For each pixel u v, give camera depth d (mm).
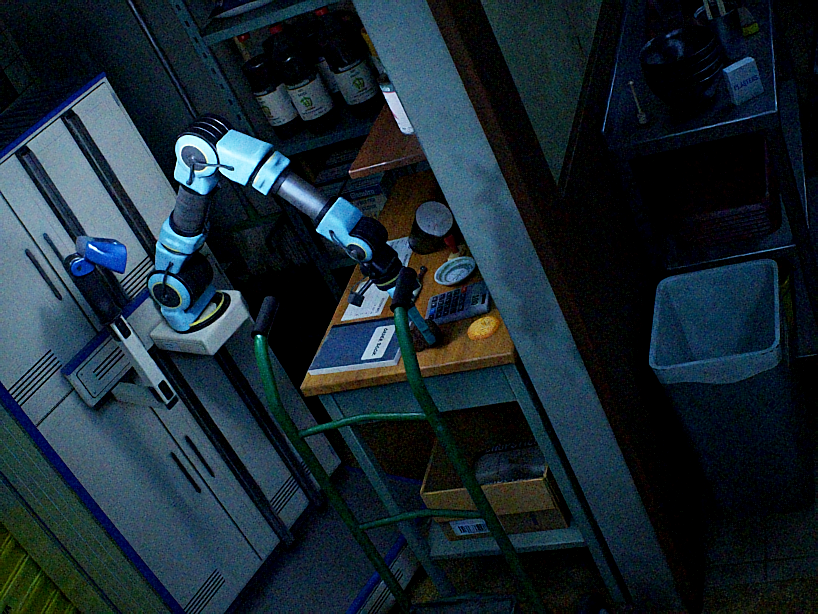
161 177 2578
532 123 2038
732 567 2489
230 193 3849
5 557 2636
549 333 2042
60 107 2364
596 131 2456
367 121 3001
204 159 2089
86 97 2413
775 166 2407
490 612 2214
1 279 2272
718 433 2429
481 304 2260
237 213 3898
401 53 1753
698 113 2445
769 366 2268
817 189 3248
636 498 2262
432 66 1755
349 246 2099
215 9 2927
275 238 3833
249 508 2820
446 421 2730
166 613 2290
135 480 2549
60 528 2289
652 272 2696
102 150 2450
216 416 2729
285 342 3584
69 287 2400
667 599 2444
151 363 2235
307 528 2958
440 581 2646
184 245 2286
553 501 2448
